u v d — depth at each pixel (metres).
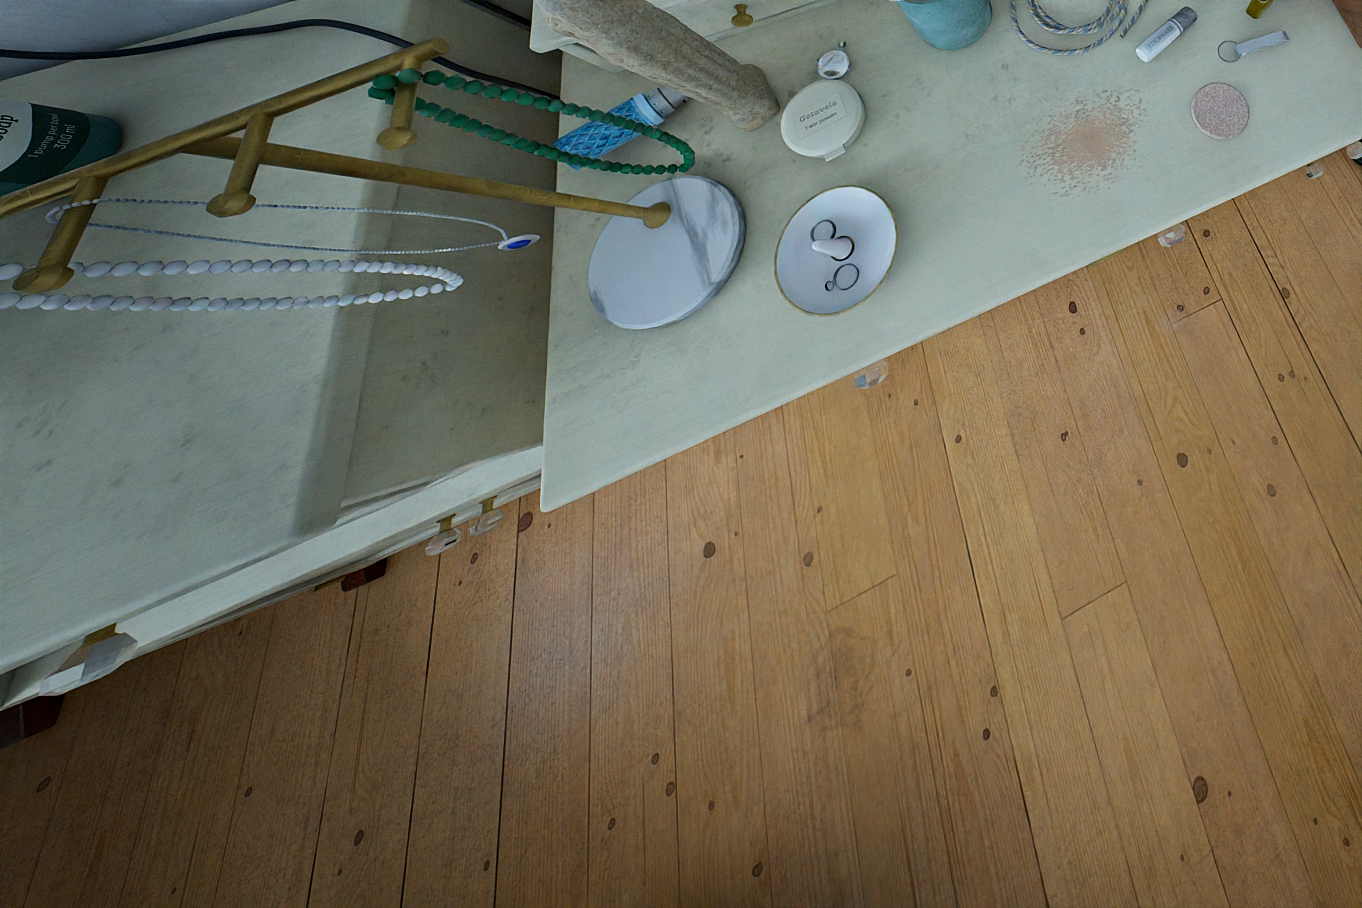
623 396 0.407
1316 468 0.985
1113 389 1.035
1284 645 0.878
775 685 0.847
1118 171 0.491
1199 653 0.872
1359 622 0.892
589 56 0.493
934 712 0.837
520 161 0.536
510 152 0.529
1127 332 1.079
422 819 0.780
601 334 0.425
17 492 0.316
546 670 0.851
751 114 0.488
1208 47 0.551
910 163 0.491
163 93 0.429
